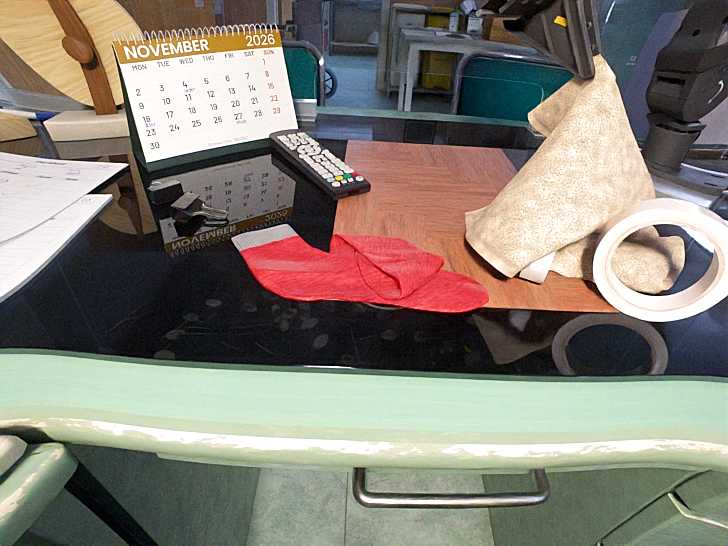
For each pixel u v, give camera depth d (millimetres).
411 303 304
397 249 353
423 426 232
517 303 315
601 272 306
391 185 486
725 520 349
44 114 646
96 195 419
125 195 430
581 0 279
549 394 256
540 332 291
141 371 251
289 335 274
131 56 430
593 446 229
